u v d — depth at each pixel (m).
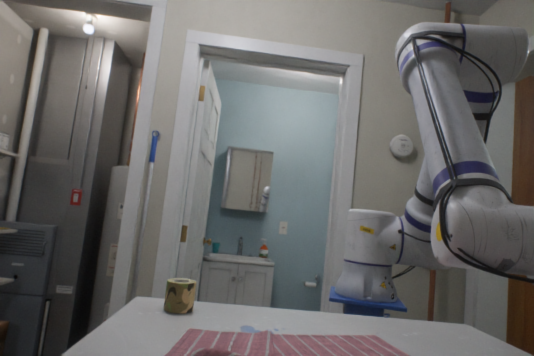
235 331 0.561
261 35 1.999
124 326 0.530
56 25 2.779
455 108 0.682
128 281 1.814
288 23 2.020
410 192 1.994
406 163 2.008
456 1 2.022
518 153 2.075
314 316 0.705
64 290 2.705
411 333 0.656
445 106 0.692
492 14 2.017
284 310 0.728
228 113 3.504
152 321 0.568
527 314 1.991
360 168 1.981
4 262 2.631
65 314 2.691
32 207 2.767
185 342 0.488
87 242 2.831
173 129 1.906
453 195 0.559
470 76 0.901
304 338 0.558
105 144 2.971
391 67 2.052
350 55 2.017
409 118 2.034
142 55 3.166
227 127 3.491
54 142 2.865
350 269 1.203
